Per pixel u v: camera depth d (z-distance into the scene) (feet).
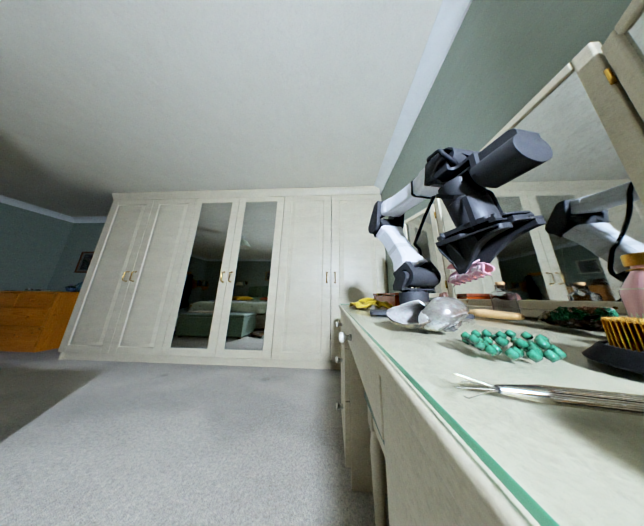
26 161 4.986
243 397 3.405
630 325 0.345
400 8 2.270
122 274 5.727
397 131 3.913
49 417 2.794
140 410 2.988
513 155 0.670
